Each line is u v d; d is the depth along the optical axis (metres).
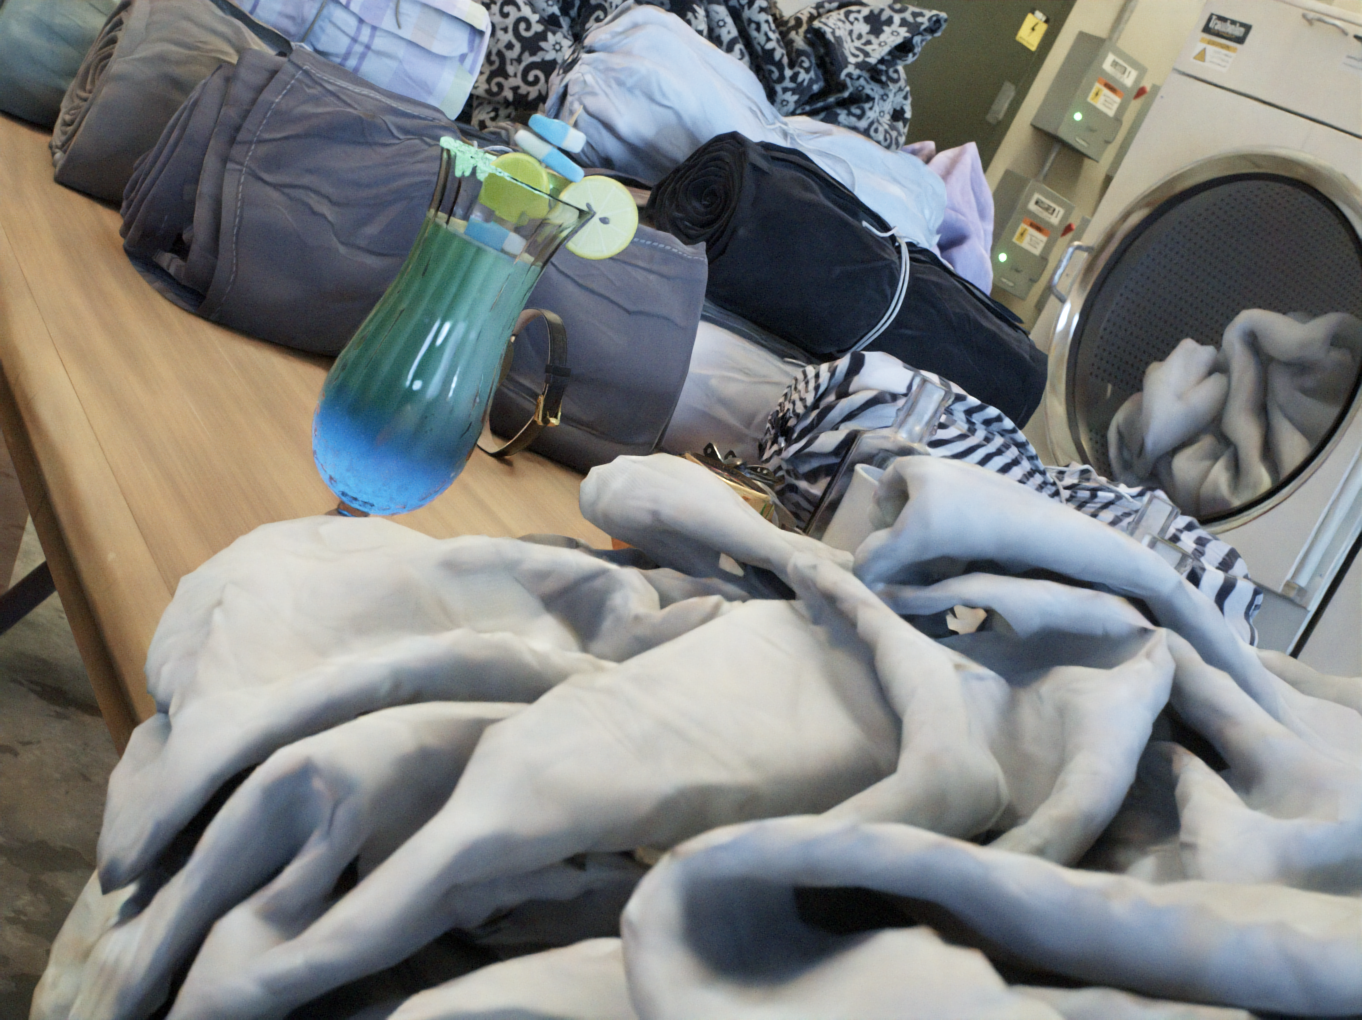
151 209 0.876
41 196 0.940
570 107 1.317
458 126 1.125
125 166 0.995
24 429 0.646
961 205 2.262
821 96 2.289
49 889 1.721
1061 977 0.341
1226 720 0.415
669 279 0.982
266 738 0.329
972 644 0.446
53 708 2.095
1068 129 4.682
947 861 0.247
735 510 0.498
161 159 0.873
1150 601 0.452
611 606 0.444
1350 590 2.738
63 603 0.668
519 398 0.933
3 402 0.827
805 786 0.353
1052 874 0.245
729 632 0.388
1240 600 1.112
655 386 0.966
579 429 0.950
